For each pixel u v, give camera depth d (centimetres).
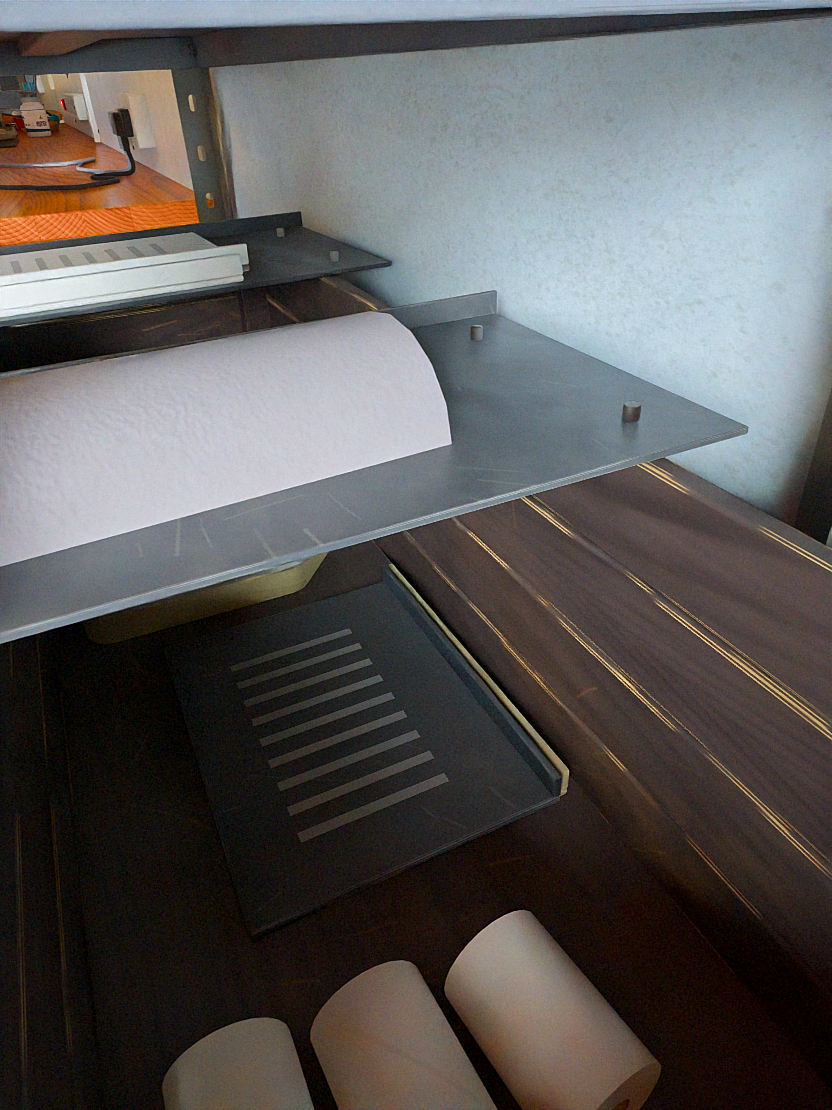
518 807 32.7
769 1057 25.0
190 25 10.0
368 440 24.0
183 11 9.9
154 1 9.7
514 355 32.7
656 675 26.7
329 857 31.0
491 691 37.9
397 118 48.4
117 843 33.0
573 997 23.1
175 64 83.3
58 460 20.5
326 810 33.0
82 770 36.5
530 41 30.8
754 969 26.2
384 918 29.5
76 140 198.7
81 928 29.2
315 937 29.0
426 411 24.6
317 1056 23.7
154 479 21.3
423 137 46.0
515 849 31.8
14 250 53.7
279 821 32.6
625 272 33.1
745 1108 23.8
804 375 26.3
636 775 29.7
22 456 20.2
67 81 225.8
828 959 22.7
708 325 29.6
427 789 33.6
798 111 24.0
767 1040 25.4
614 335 34.8
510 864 31.3
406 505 21.9
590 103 32.3
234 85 78.9
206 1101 21.2
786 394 27.2
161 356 23.6
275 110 69.3
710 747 25.1
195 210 97.4
